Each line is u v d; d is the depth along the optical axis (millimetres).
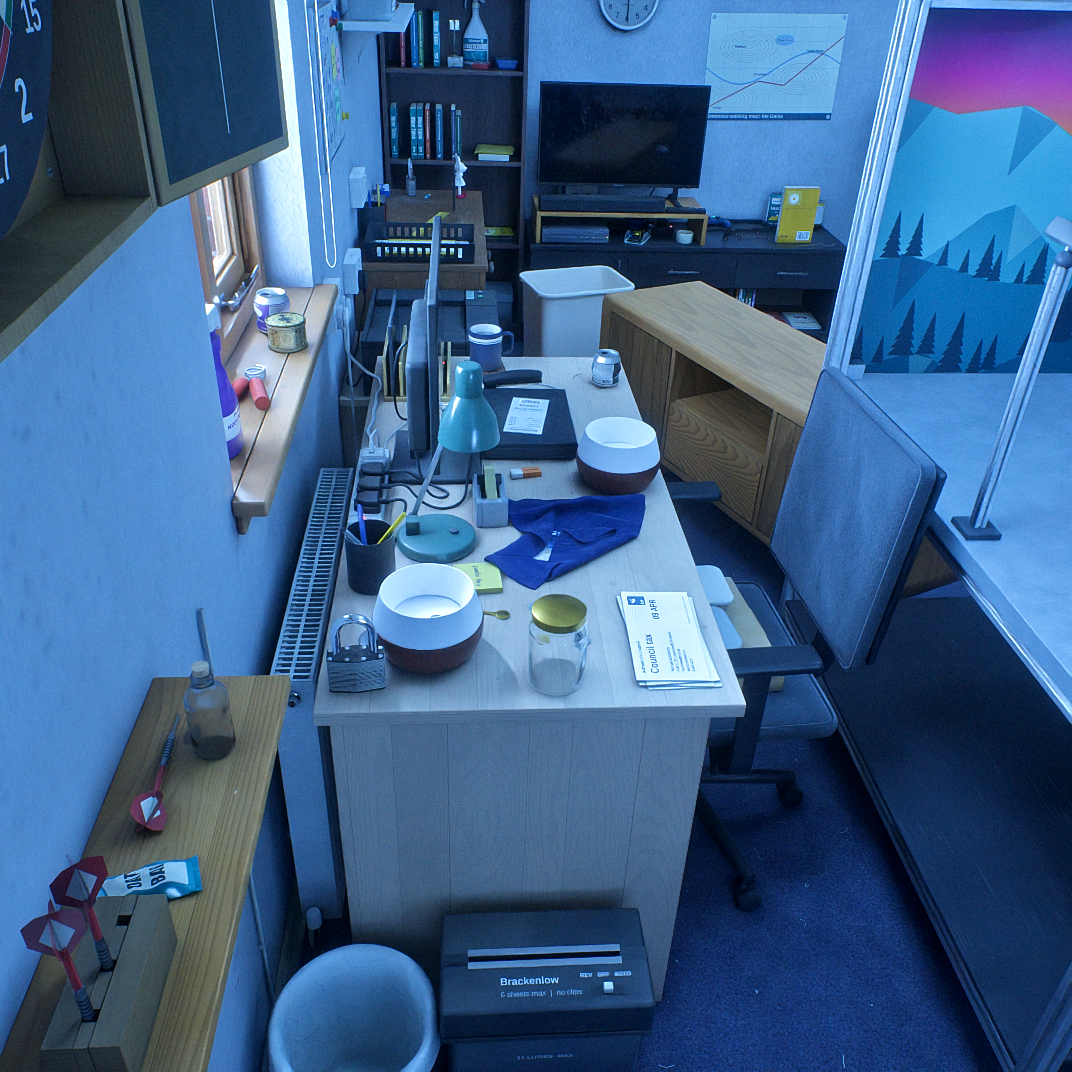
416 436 1704
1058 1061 1424
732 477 2919
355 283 2694
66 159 752
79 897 632
